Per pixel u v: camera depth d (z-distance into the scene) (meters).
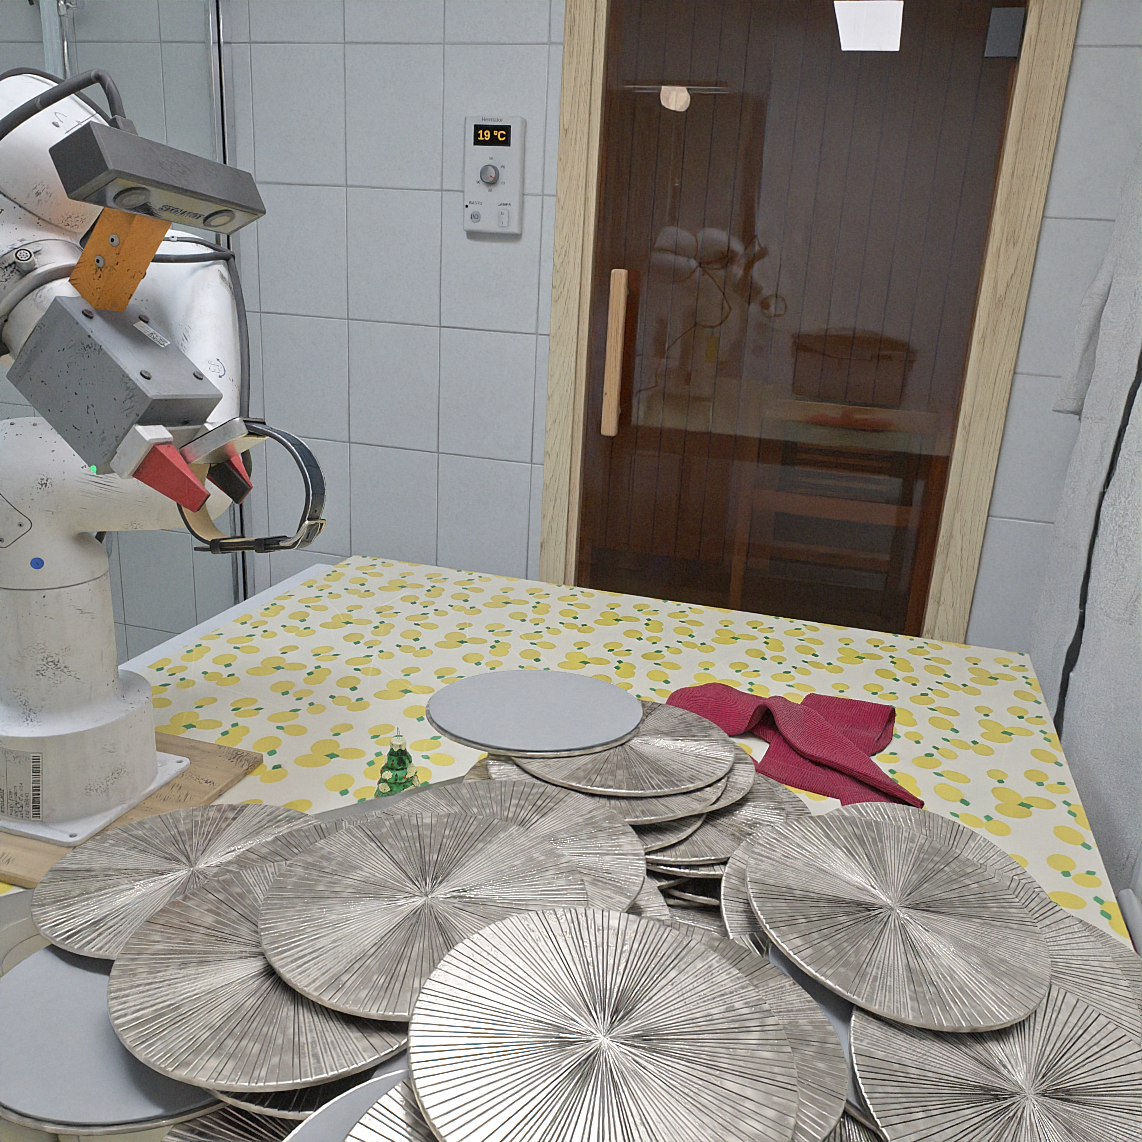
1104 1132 0.279
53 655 0.698
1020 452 1.735
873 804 0.407
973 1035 0.301
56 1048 0.274
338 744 0.877
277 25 1.896
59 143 0.472
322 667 1.032
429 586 1.292
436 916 0.309
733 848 0.382
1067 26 1.537
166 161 0.508
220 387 0.730
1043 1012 0.315
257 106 1.950
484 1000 0.270
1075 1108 0.284
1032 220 1.622
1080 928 0.358
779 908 0.333
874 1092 0.277
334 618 1.165
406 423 2.046
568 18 1.735
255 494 2.194
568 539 2.011
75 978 0.304
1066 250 1.632
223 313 0.775
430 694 0.984
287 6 1.880
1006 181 1.626
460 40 1.809
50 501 0.668
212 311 0.765
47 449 0.665
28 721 0.704
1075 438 1.705
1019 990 0.315
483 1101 0.241
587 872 0.340
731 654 1.127
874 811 0.404
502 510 2.039
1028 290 1.651
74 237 0.567
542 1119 0.239
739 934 0.343
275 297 2.051
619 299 1.799
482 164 1.829
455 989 0.272
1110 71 1.550
